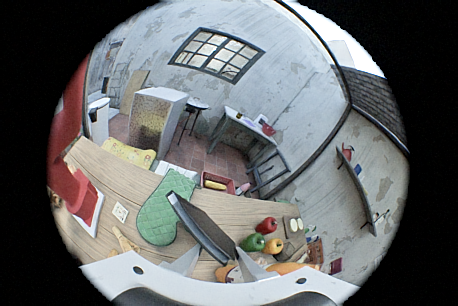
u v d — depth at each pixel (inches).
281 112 73.23
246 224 16.22
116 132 35.23
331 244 15.50
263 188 71.46
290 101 64.69
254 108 71.44
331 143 33.50
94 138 14.53
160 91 25.28
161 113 25.65
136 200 9.24
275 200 46.88
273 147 74.69
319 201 33.82
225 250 4.11
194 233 4.71
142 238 6.57
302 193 44.68
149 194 11.08
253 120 79.04
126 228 5.81
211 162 68.76
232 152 90.47
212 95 61.97
